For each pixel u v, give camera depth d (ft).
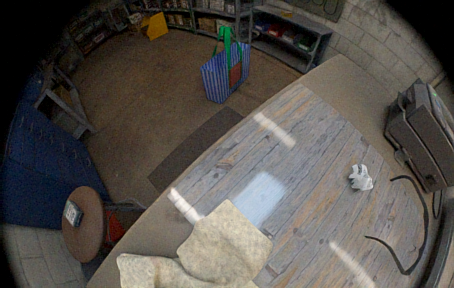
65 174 2.248
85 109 4.783
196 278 0.683
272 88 4.716
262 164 0.882
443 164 0.550
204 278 0.698
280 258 0.773
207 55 5.197
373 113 1.013
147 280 0.610
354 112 1.000
